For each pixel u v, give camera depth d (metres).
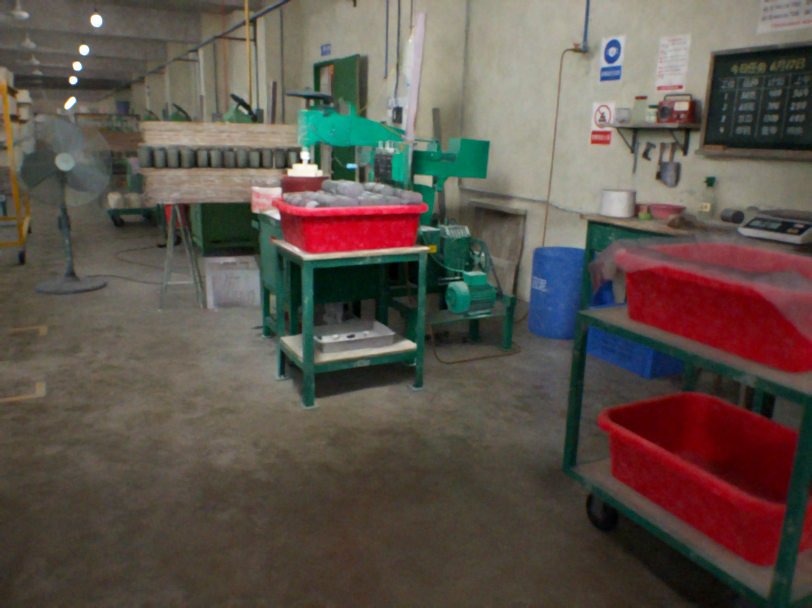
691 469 1.734
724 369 1.585
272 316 3.952
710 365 1.619
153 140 4.674
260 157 4.620
